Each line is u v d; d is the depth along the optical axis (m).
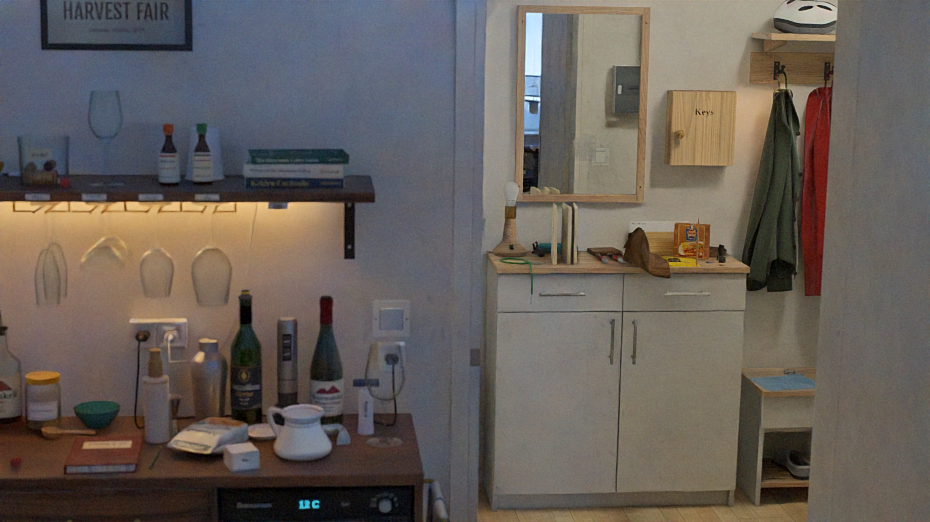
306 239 3.406
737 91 5.520
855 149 3.406
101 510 2.988
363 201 3.086
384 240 3.425
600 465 5.353
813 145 5.545
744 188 5.590
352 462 3.100
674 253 5.415
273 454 3.146
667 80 5.486
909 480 3.088
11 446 3.166
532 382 5.271
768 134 5.431
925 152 3.004
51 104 3.294
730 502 5.451
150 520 3.002
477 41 3.349
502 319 5.218
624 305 5.253
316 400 3.340
